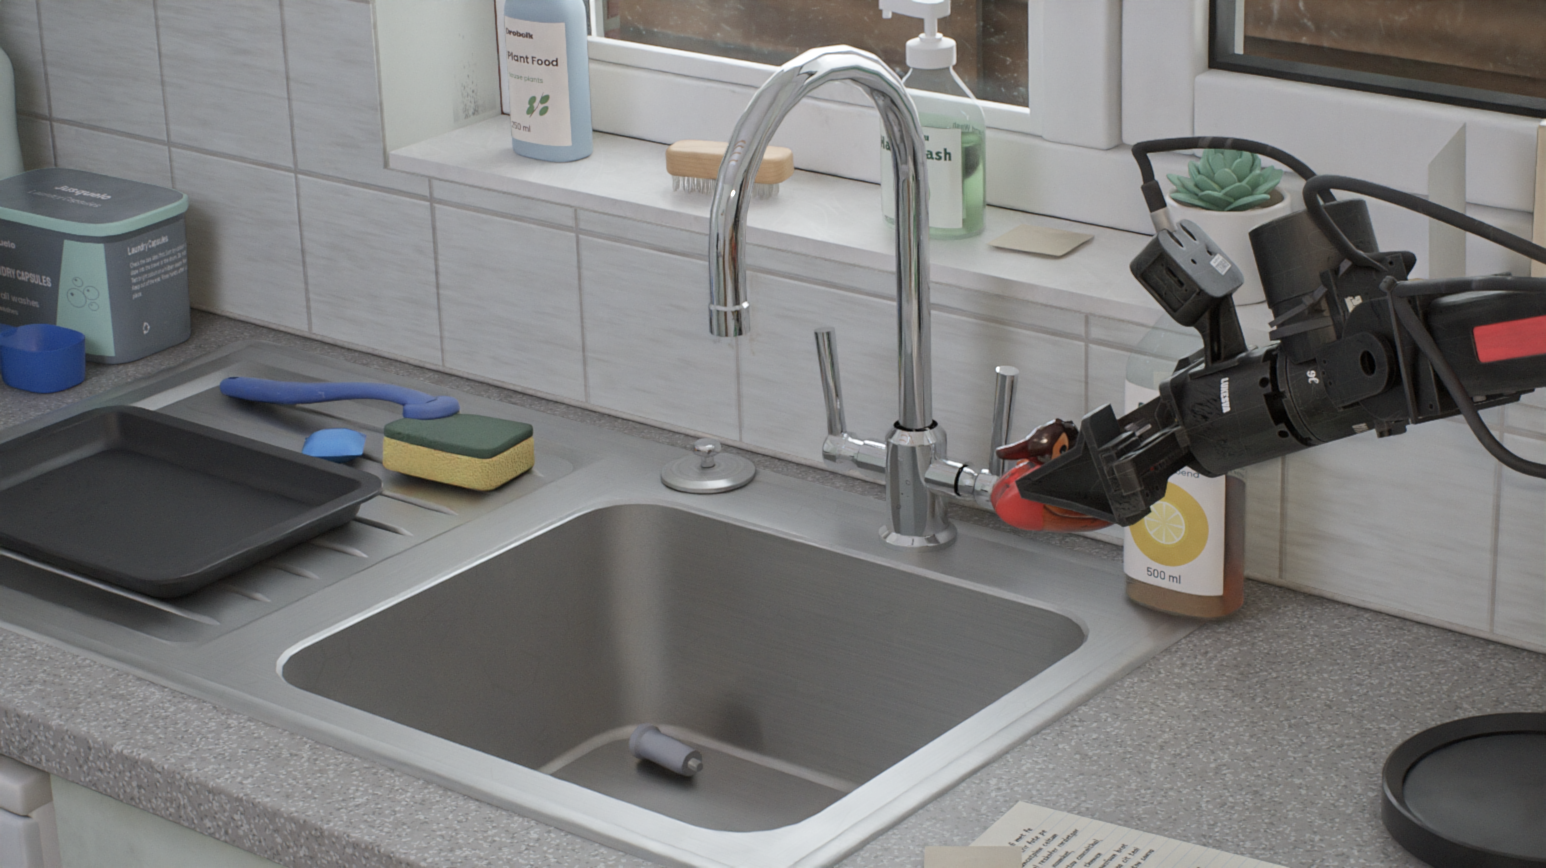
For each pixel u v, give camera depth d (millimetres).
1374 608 2051
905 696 2166
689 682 2288
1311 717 1913
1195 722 1912
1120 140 2255
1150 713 1925
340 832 1818
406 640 2130
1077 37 2229
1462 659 1981
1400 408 1560
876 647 2171
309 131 2546
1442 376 1503
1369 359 1594
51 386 2513
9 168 2686
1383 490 2023
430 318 2524
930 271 2205
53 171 2671
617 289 2387
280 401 2457
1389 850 1758
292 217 2590
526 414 2427
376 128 2497
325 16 2495
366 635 2100
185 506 2283
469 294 2488
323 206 2563
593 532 2261
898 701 2171
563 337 2438
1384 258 1620
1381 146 2119
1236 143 1679
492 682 2202
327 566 2186
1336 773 1845
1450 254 2013
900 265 2106
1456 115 2081
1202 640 2020
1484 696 1932
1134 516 1657
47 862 2058
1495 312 1487
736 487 2274
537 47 2432
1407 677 1960
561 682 2258
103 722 1960
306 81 2531
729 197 1936
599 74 2520
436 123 2544
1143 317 2105
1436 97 2107
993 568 2130
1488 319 1492
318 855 1835
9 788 2033
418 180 2485
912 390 2133
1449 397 1536
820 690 2212
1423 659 1983
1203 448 1672
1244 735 1894
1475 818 1755
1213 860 1752
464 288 2490
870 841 1786
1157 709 1930
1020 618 2089
